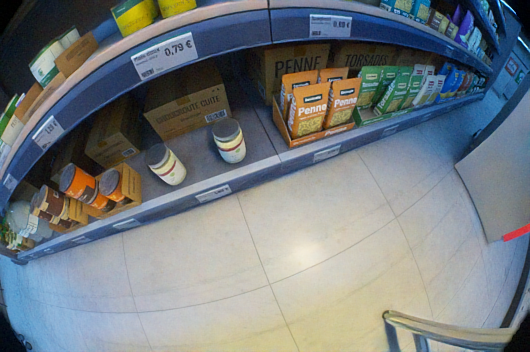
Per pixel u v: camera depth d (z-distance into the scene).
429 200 0.638
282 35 0.289
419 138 0.813
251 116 0.693
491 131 0.410
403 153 0.766
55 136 0.214
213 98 0.584
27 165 0.185
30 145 0.169
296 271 0.558
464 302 0.340
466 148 0.778
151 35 0.203
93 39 0.253
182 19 0.204
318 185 0.706
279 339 0.440
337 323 0.453
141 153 0.637
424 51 0.682
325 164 0.750
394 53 0.656
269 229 0.633
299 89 0.437
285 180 0.722
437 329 0.178
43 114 0.163
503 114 0.336
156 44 0.218
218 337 0.444
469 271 0.417
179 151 0.629
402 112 0.670
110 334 0.376
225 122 0.497
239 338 0.444
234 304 0.508
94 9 0.237
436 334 0.167
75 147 0.513
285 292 0.525
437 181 0.680
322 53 0.554
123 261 0.564
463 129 0.870
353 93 0.497
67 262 0.514
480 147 0.478
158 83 0.591
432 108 0.740
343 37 0.315
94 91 0.217
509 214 0.286
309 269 0.559
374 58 0.627
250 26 0.257
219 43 0.266
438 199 0.634
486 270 0.369
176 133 0.650
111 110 0.579
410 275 0.497
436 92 0.654
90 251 0.567
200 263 0.578
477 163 0.520
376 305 0.465
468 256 0.459
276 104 0.570
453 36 0.367
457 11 0.268
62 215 0.382
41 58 0.100
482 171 0.490
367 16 0.276
